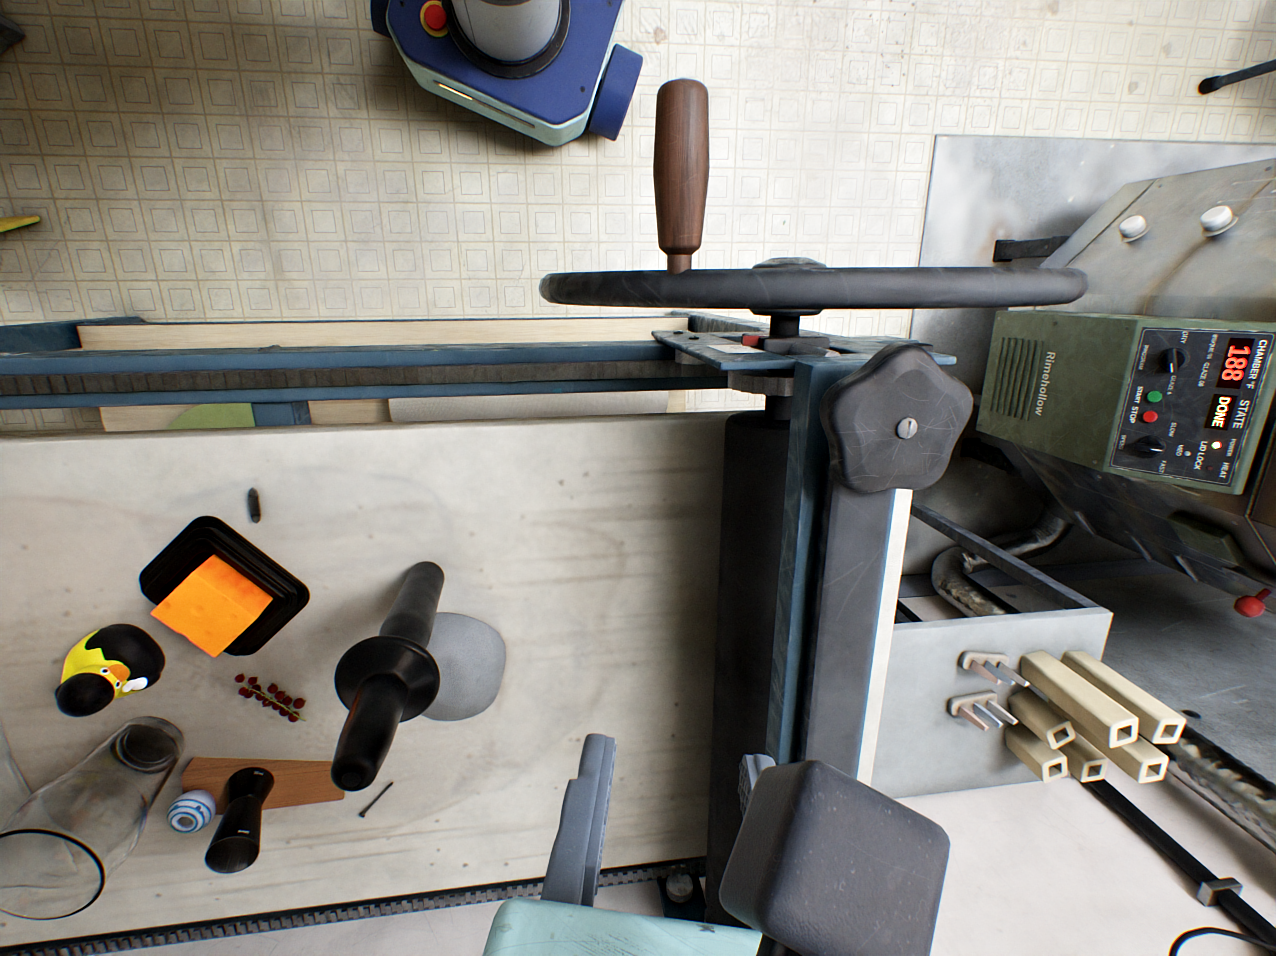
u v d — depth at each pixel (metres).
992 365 1.194
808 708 0.455
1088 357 0.984
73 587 0.560
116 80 1.128
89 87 1.125
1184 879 0.843
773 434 0.504
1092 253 1.167
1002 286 0.329
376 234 1.263
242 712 0.621
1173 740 0.788
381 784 0.669
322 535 0.577
